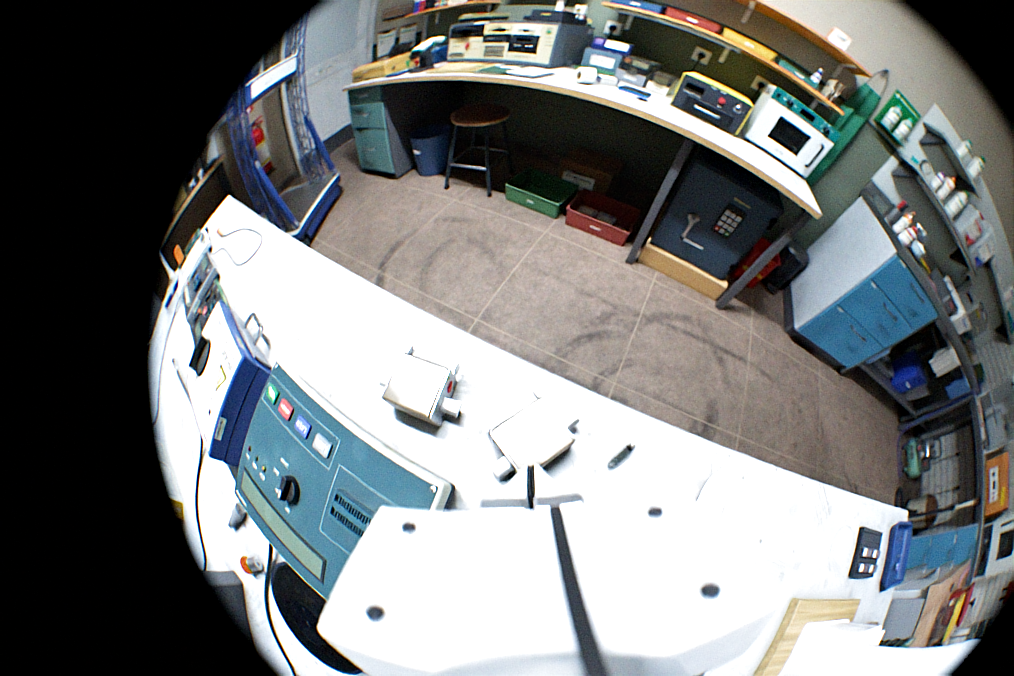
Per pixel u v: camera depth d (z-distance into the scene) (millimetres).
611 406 264
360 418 190
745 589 58
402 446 195
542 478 143
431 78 642
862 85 537
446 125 1181
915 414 1511
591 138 1468
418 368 200
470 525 85
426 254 1114
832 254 1265
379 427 194
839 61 499
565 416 232
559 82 712
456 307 1056
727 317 1444
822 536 261
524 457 198
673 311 1349
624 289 1322
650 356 1208
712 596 56
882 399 1696
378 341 222
